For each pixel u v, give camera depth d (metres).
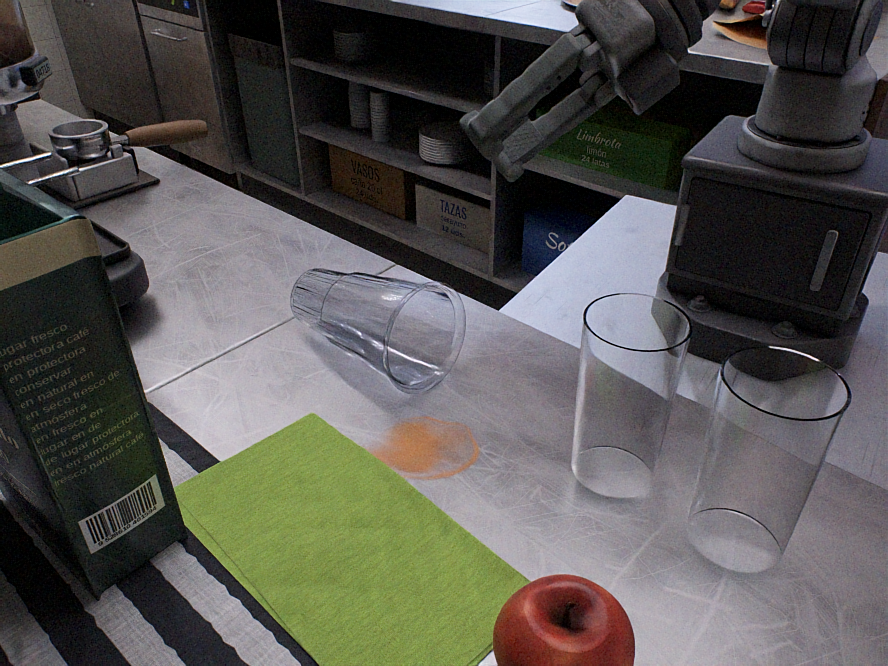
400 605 0.441
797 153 0.729
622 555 0.473
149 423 0.426
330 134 2.593
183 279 0.772
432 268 2.501
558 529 0.491
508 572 0.456
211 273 0.782
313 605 0.442
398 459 0.546
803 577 0.458
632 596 0.448
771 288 0.797
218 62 2.826
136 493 0.438
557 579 0.389
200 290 0.753
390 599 0.445
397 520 0.496
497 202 2.138
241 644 0.424
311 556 0.471
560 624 0.378
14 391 0.359
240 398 0.609
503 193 2.143
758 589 0.451
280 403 0.603
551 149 2.016
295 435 0.567
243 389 0.619
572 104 0.551
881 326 0.891
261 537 0.485
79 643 0.427
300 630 0.428
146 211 0.912
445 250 2.416
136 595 0.453
